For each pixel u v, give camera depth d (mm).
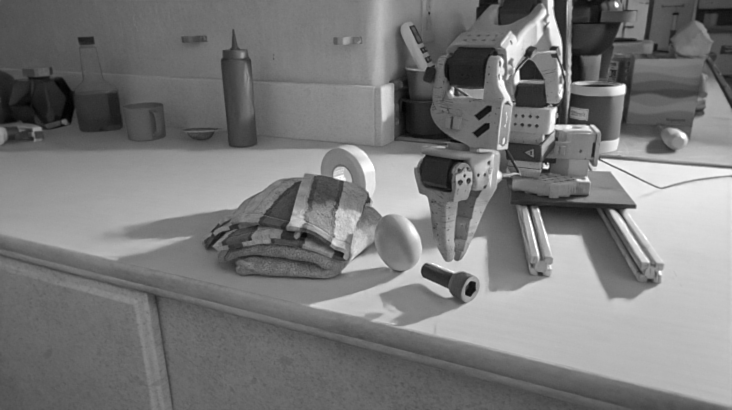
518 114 662
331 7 1017
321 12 1029
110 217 724
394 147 1038
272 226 538
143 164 964
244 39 1118
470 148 474
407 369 493
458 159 462
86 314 642
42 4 1332
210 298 548
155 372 628
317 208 552
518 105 667
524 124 662
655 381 394
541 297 506
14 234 677
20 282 681
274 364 563
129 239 654
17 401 772
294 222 522
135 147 1082
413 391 497
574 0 1021
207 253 612
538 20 531
